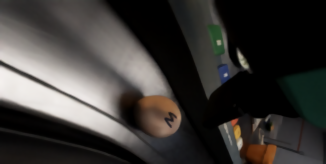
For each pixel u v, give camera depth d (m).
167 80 0.106
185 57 0.076
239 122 0.342
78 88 0.065
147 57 0.084
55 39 0.062
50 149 0.217
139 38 0.079
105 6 0.070
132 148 0.060
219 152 0.227
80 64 0.065
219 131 0.161
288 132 3.316
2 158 0.142
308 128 3.378
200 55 0.080
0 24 0.057
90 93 0.068
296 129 3.372
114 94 0.074
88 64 0.066
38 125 0.408
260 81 0.050
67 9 0.064
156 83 0.096
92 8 0.067
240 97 0.052
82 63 0.065
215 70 0.105
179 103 0.135
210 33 0.097
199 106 0.129
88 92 0.067
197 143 0.200
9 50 0.058
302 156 2.759
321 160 2.659
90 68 0.067
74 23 0.064
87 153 0.271
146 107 0.068
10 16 0.058
